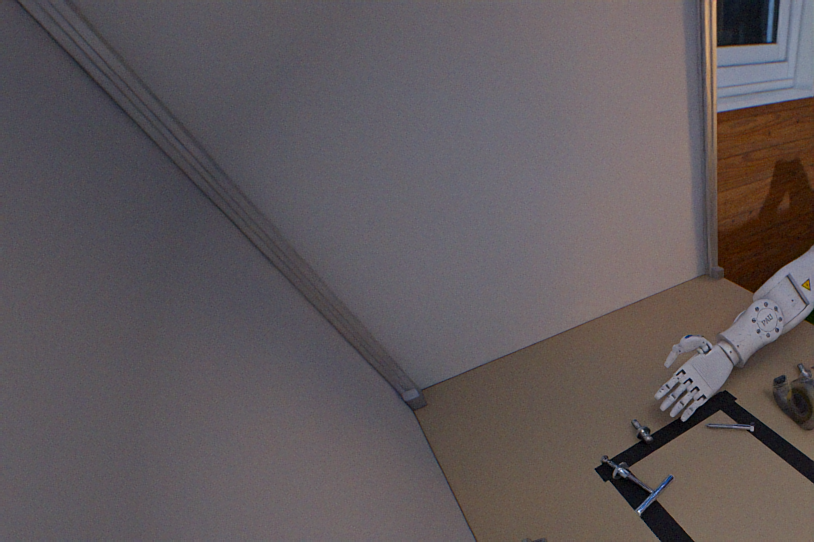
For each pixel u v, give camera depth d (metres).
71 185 0.225
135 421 0.164
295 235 0.506
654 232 0.870
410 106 0.508
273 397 0.280
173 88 0.391
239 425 0.224
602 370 0.771
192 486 0.169
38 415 0.131
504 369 0.773
